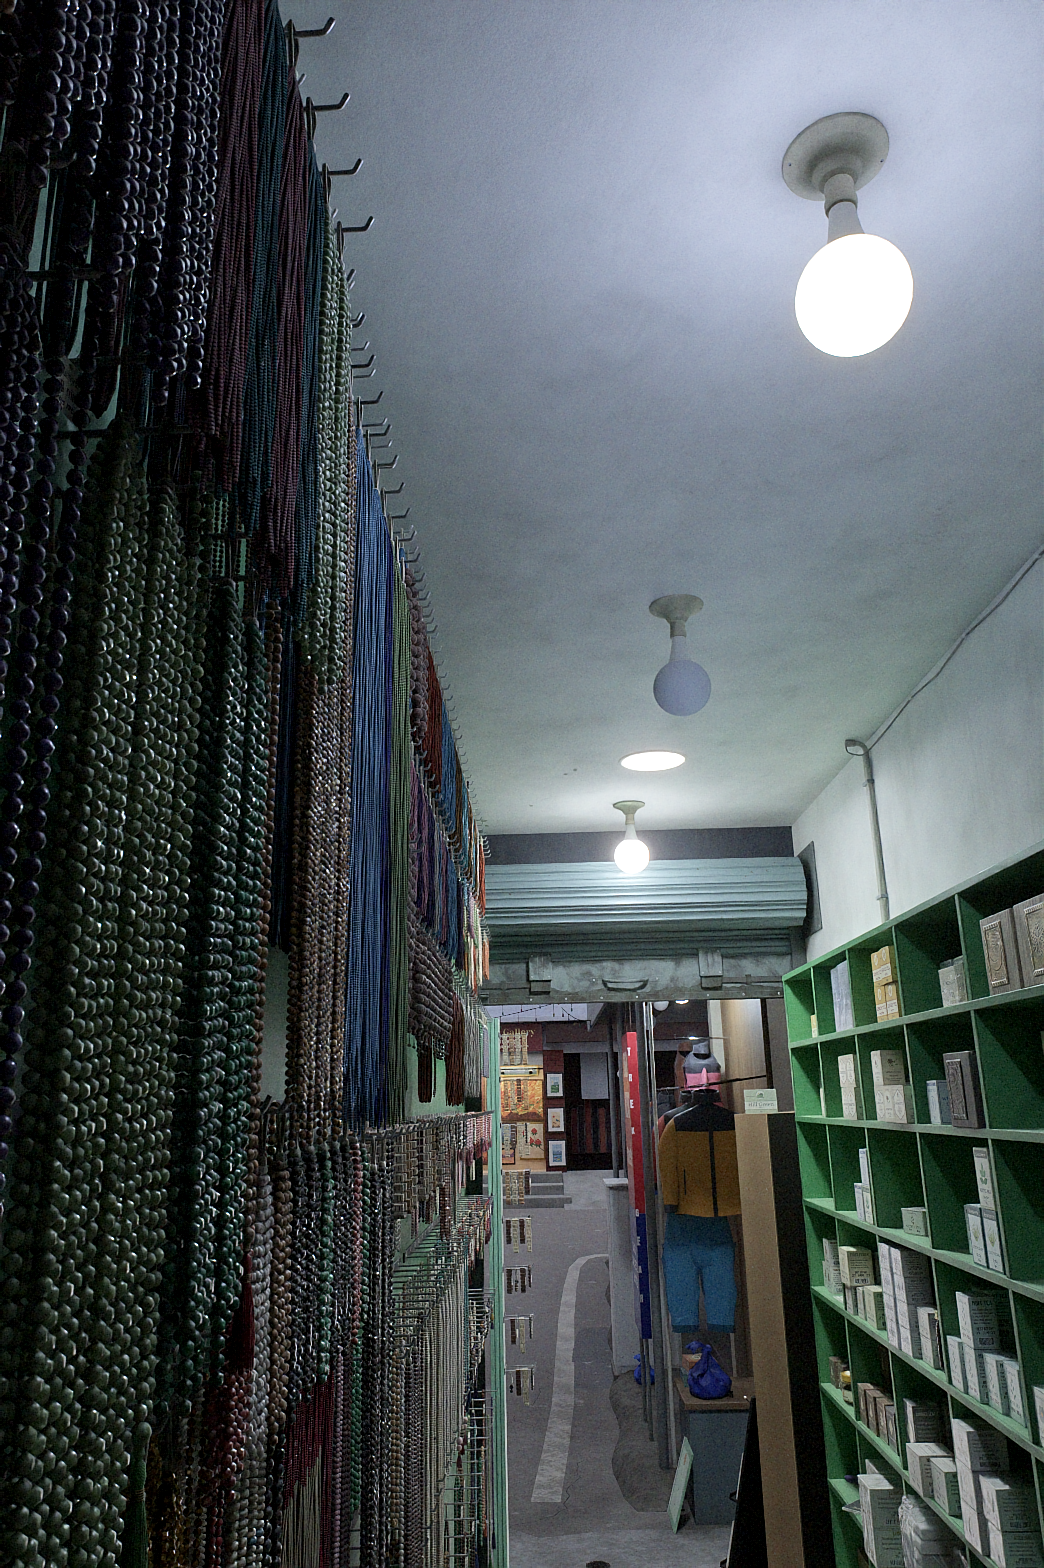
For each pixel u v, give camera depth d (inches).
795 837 187.88
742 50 48.90
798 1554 138.07
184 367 17.54
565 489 83.80
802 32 48.14
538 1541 195.05
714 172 55.33
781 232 59.28
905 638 112.84
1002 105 51.94
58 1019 16.32
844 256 49.92
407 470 80.79
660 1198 236.63
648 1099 242.17
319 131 52.48
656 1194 286.57
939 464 81.61
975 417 76.00
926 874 124.36
